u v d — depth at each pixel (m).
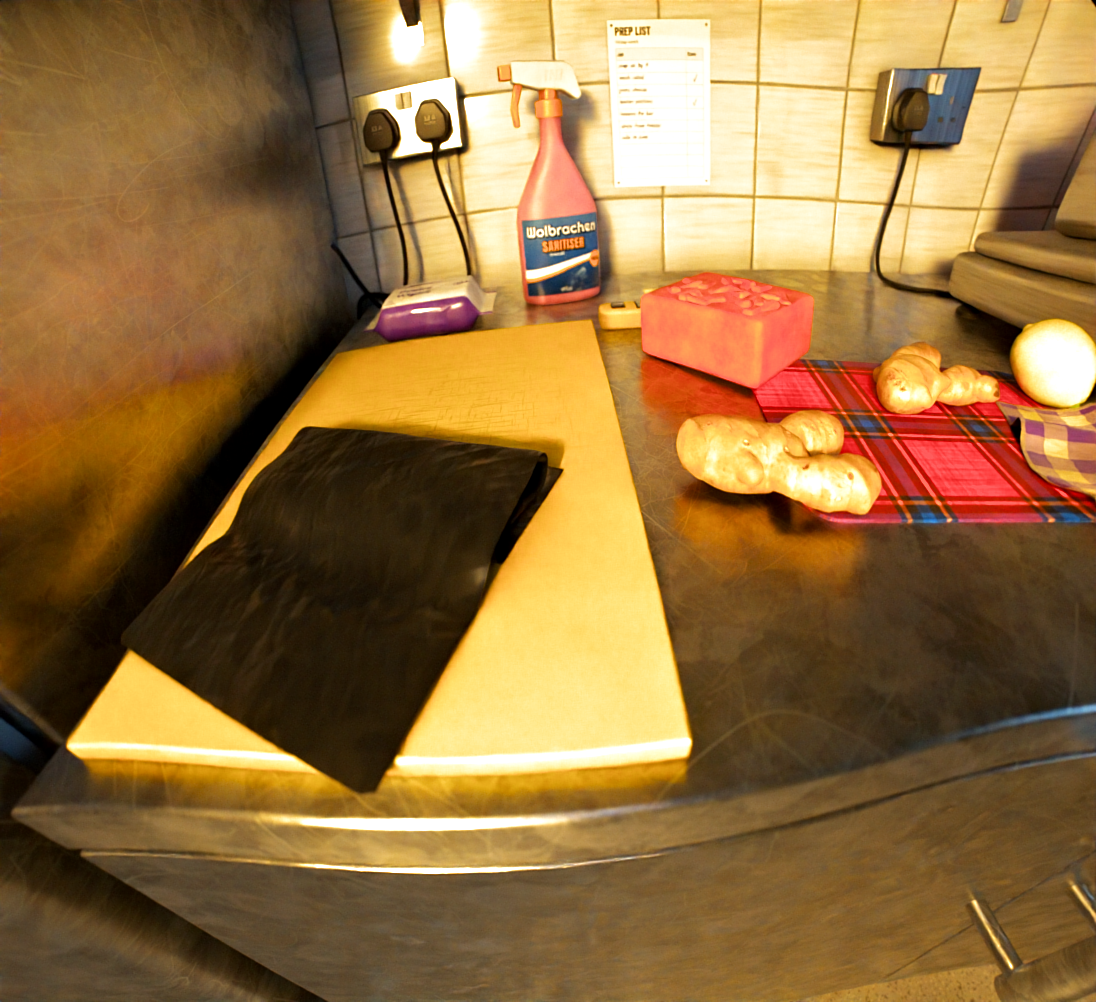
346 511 0.291
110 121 0.282
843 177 0.670
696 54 0.586
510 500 0.274
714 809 0.181
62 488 0.245
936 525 0.273
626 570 0.257
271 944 0.289
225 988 0.323
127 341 0.298
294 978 0.347
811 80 0.600
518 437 0.366
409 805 0.185
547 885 0.216
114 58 0.286
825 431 0.307
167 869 0.216
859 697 0.198
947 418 0.364
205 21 0.374
